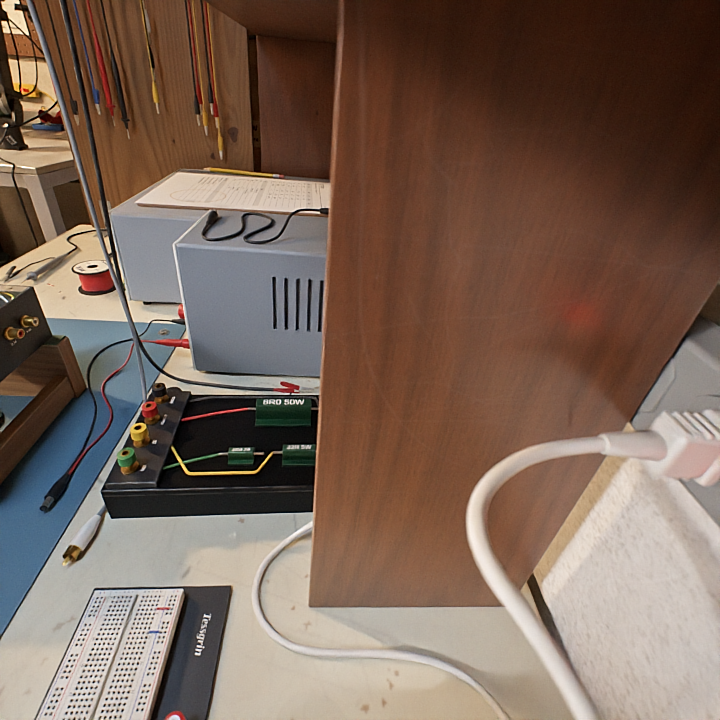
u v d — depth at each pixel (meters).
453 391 0.167
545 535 0.229
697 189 0.124
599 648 0.236
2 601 0.257
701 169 0.121
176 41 0.681
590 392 0.169
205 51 0.643
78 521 0.307
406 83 0.106
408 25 0.099
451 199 0.123
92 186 0.804
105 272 0.606
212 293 0.406
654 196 0.125
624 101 0.110
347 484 0.198
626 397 0.172
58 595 0.264
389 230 0.128
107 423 0.389
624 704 0.216
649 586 0.203
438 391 0.166
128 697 0.215
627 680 0.214
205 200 0.573
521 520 0.220
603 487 0.239
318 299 0.411
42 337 0.376
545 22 0.100
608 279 0.140
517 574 0.253
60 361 0.389
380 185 0.120
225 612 0.260
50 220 1.001
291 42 0.684
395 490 0.202
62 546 0.290
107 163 0.782
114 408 0.407
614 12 0.099
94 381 0.439
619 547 0.224
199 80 0.712
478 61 0.104
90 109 0.731
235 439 0.344
